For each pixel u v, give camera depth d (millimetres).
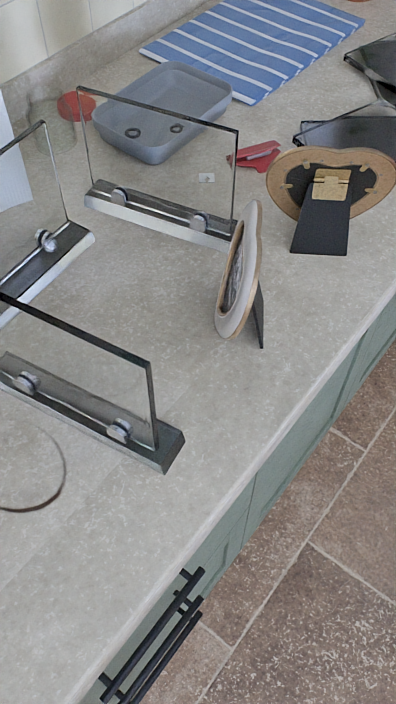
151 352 692
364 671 1317
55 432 632
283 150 908
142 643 767
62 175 869
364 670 1318
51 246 746
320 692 1293
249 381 671
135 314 724
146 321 718
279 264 773
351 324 718
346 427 1661
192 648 1340
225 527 1034
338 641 1351
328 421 1486
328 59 1055
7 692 495
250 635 1356
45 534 570
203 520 580
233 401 656
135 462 613
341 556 1459
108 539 568
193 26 1099
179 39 1072
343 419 1675
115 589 542
